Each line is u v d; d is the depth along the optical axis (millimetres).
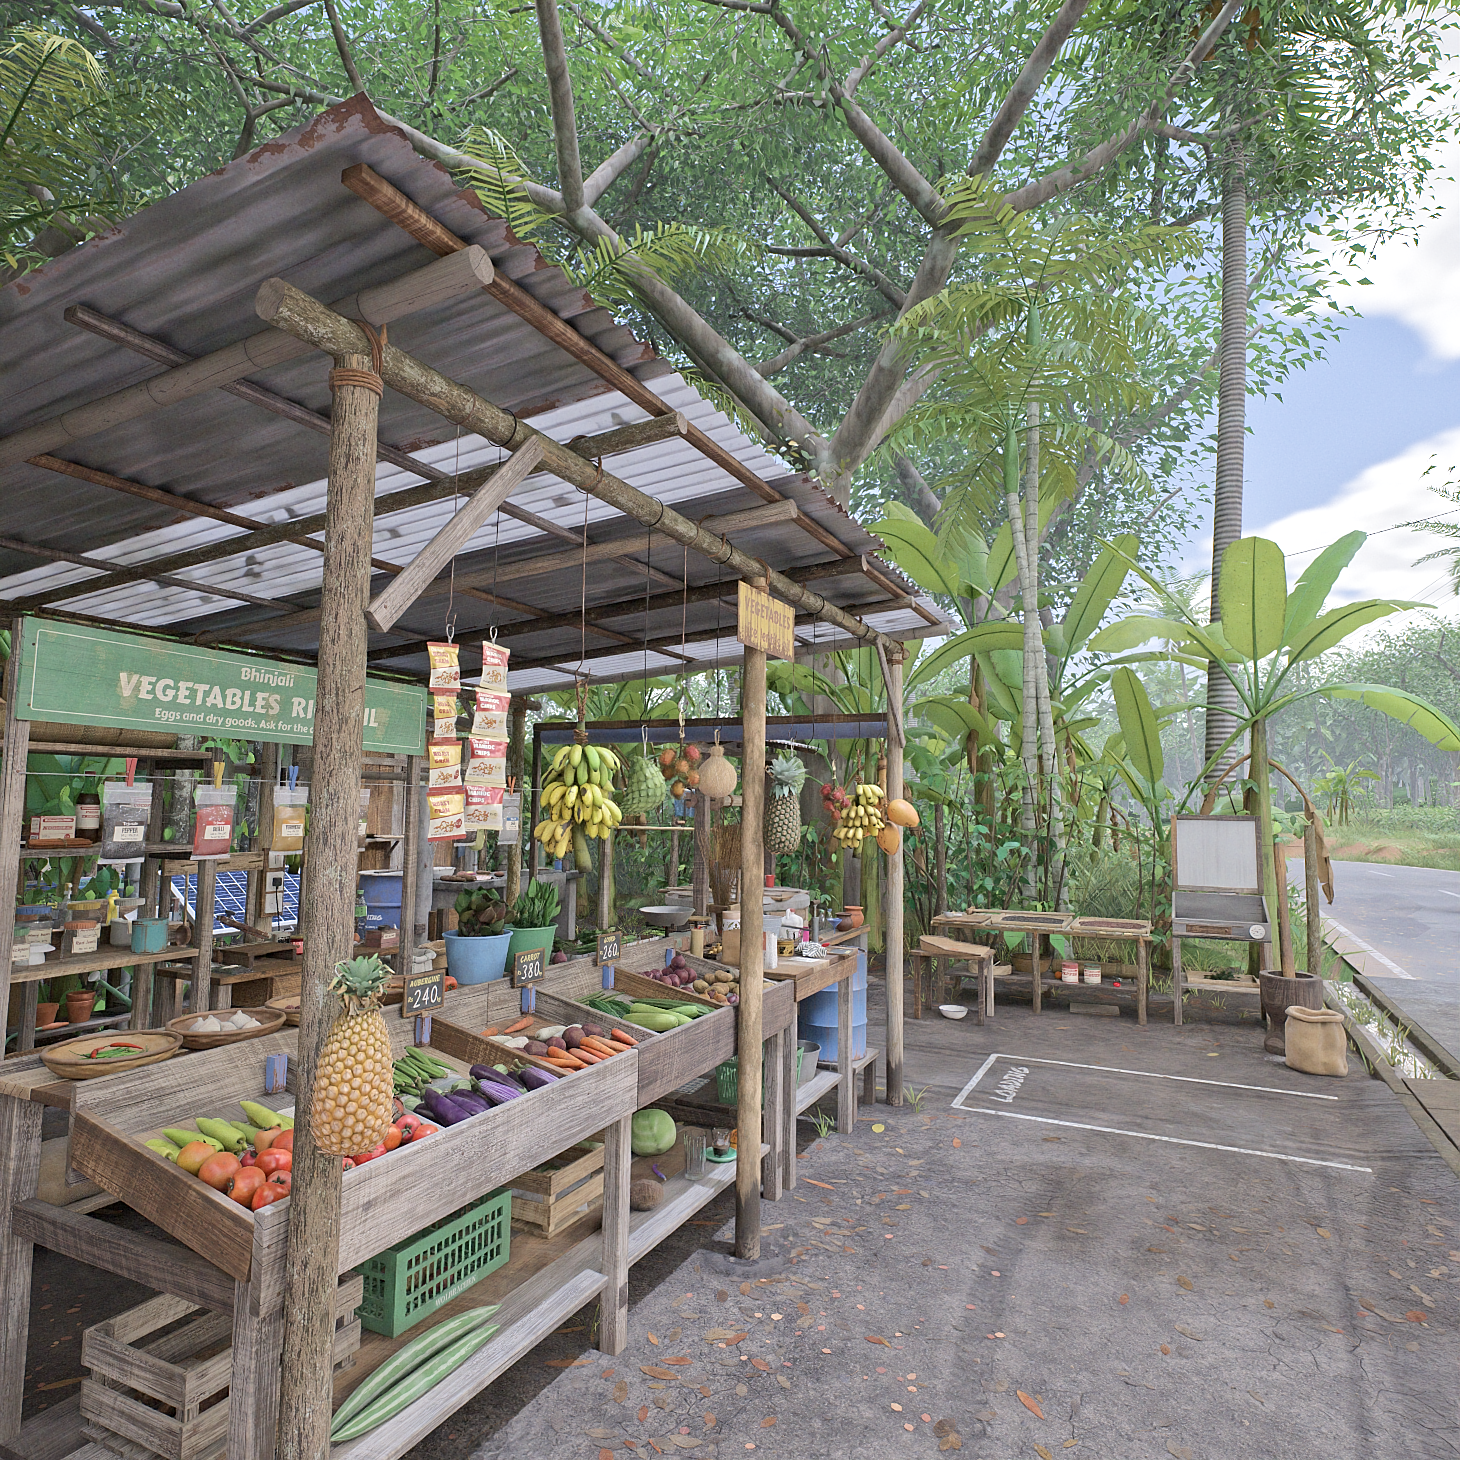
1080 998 7240
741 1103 3054
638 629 4578
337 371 1622
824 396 14626
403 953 2927
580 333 1884
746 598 3036
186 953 3346
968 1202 3480
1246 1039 6026
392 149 1376
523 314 1764
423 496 2489
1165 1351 2538
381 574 3439
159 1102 1895
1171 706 8279
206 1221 1572
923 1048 5683
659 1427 2202
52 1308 2672
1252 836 6814
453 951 2909
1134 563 7934
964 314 9059
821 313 15439
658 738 5490
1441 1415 2288
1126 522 21021
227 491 2569
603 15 11015
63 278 1616
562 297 1784
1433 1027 6138
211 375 1809
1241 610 7532
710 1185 3113
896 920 4639
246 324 1792
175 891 5495
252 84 10109
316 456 2401
